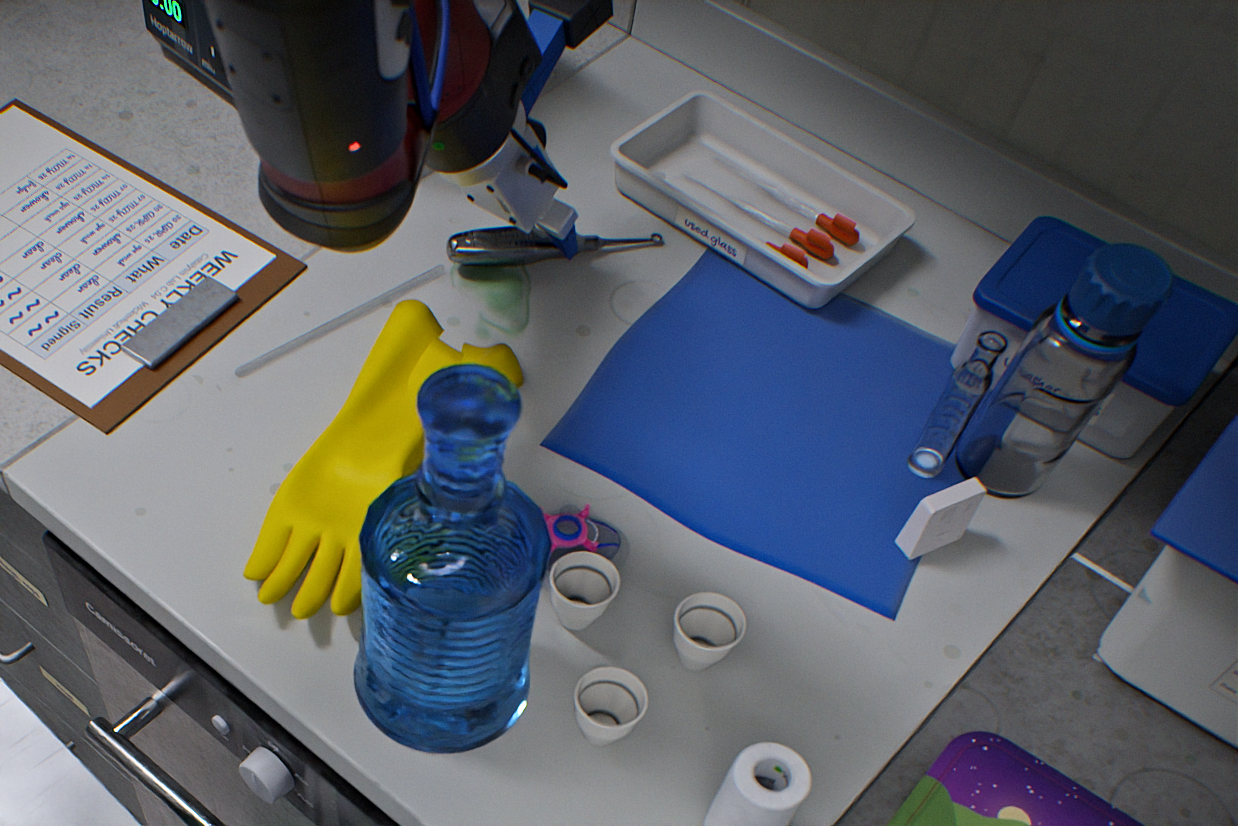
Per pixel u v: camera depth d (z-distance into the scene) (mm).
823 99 1060
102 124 1068
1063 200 979
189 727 1033
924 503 837
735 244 987
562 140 1075
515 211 903
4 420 912
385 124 616
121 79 1097
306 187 661
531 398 938
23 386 928
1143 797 795
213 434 912
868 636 846
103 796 771
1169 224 956
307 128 597
